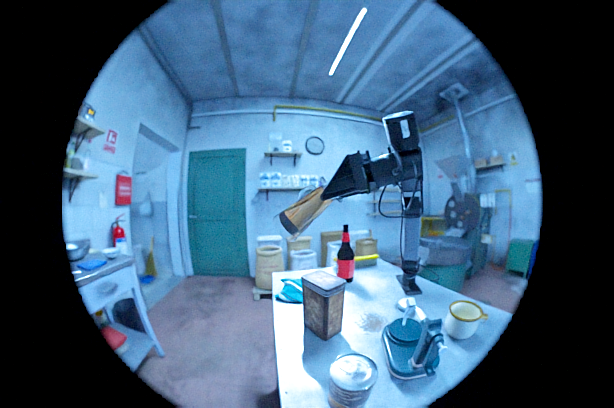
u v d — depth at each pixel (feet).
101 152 2.259
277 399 1.672
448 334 0.759
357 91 7.913
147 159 6.935
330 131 9.031
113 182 2.870
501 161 4.401
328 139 8.987
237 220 7.989
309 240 7.754
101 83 1.491
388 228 9.581
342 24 3.686
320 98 8.837
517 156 3.514
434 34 2.936
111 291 1.357
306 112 8.665
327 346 1.038
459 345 0.608
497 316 0.612
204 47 4.115
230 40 4.129
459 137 7.252
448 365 0.489
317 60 5.727
